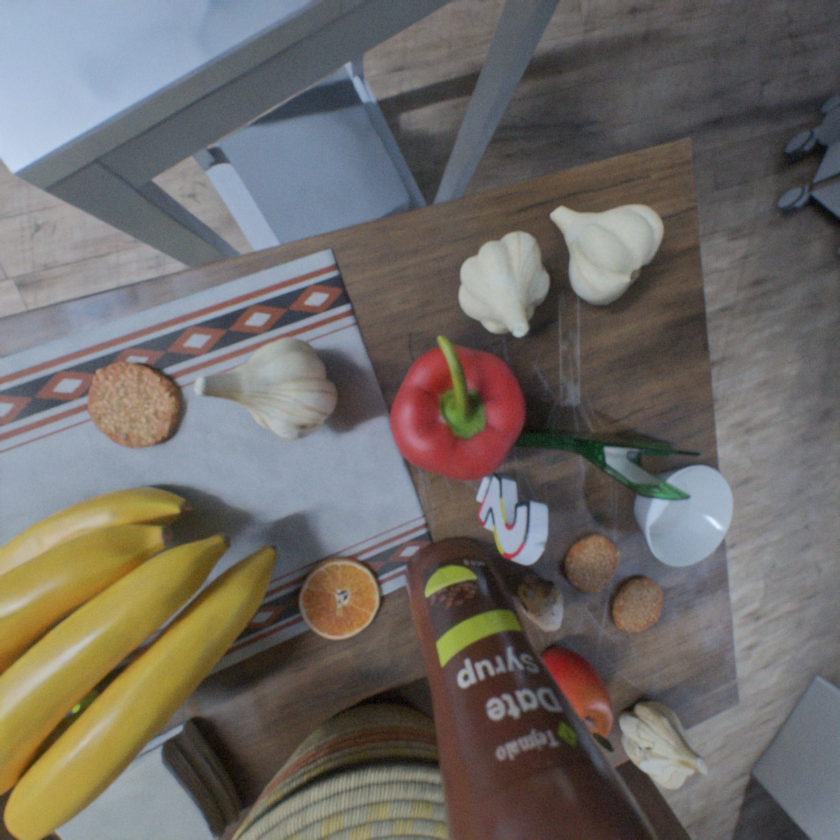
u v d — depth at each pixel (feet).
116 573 0.532
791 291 4.079
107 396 0.630
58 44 0.556
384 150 2.320
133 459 0.671
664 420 0.880
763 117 3.650
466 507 0.820
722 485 0.840
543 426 0.821
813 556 4.893
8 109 0.558
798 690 5.327
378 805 0.591
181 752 0.739
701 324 0.852
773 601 4.899
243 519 0.729
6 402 0.618
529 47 1.129
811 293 4.135
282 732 0.831
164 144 0.687
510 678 0.461
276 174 2.231
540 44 3.141
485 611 0.585
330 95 2.212
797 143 3.618
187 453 0.687
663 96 3.423
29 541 0.572
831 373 4.397
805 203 3.658
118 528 0.563
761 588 4.816
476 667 0.486
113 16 0.562
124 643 0.482
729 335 4.025
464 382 0.496
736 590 4.735
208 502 0.710
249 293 0.659
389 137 2.641
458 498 0.812
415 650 0.860
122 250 2.834
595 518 0.892
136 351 0.641
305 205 2.290
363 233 0.680
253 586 0.606
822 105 3.750
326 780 0.608
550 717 0.409
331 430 0.731
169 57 0.584
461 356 0.559
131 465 0.673
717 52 3.446
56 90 0.565
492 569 0.717
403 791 0.606
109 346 0.632
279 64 0.678
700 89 3.479
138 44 0.574
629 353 0.830
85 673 0.461
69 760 0.458
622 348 0.824
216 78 0.625
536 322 0.775
